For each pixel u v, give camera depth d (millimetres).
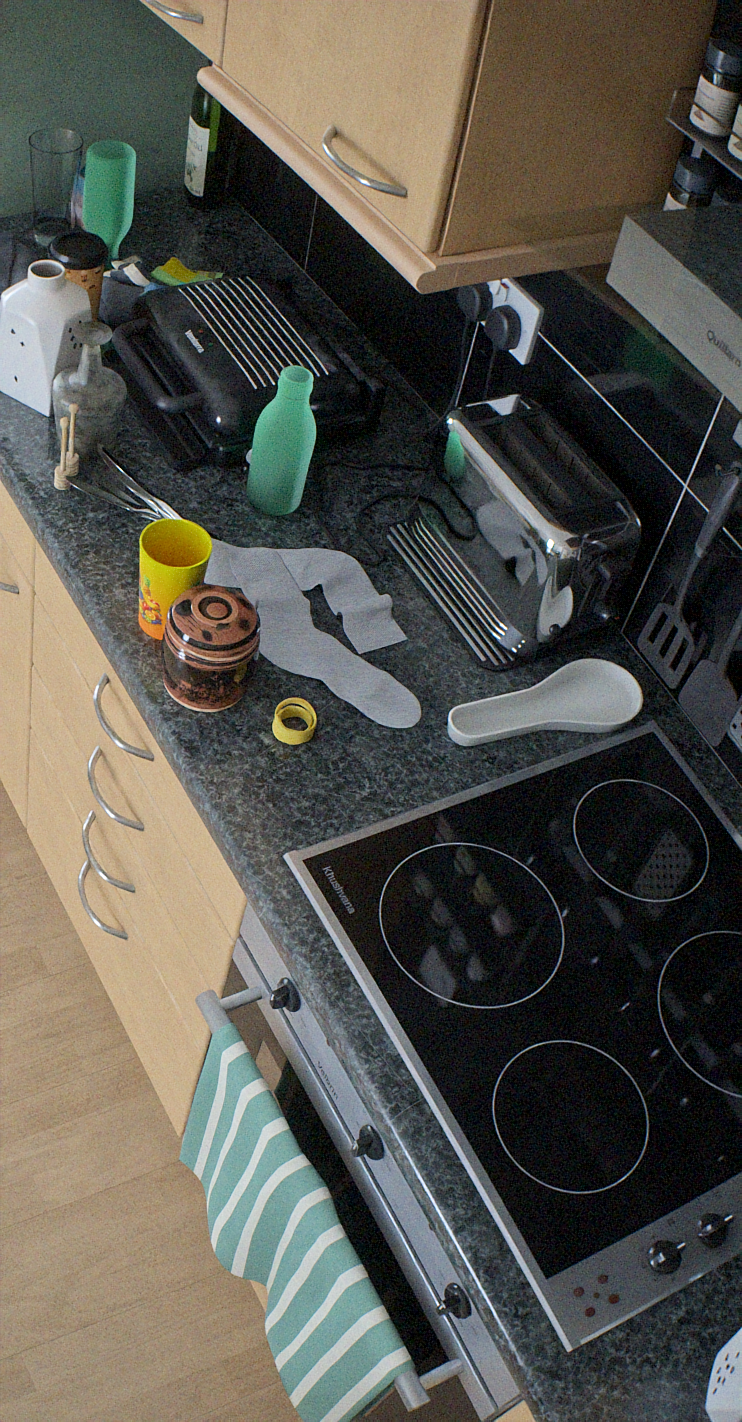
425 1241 1379
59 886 2347
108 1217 2216
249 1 1427
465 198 1275
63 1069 2363
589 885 1484
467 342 1801
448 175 1248
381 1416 1635
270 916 1475
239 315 1873
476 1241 1265
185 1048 1961
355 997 1414
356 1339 1427
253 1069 1554
